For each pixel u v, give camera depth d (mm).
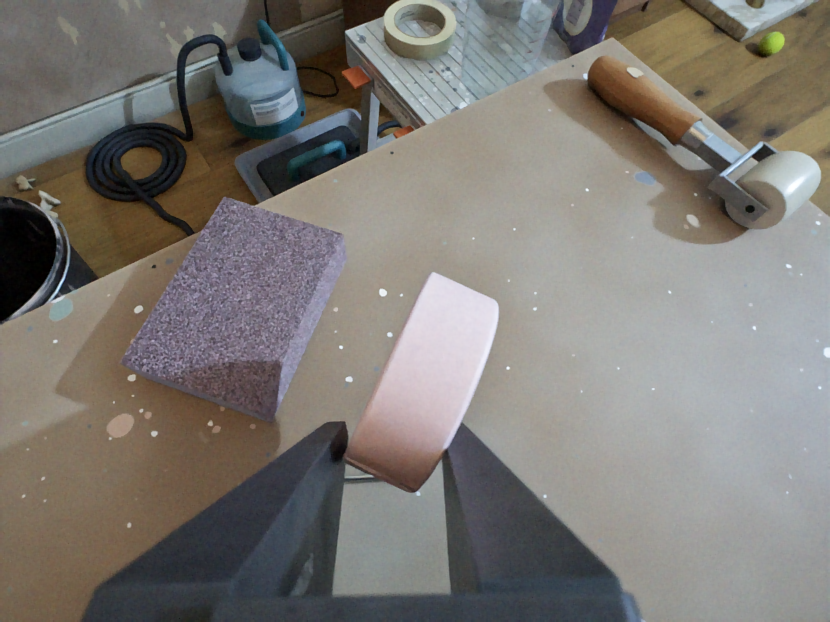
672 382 239
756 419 232
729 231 280
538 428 226
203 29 1175
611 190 289
